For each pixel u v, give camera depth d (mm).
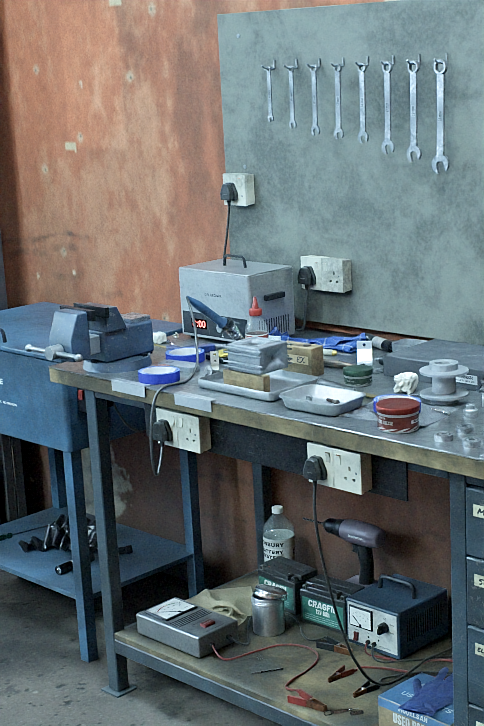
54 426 3623
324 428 2736
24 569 3945
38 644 3893
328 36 3375
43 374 3610
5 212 4602
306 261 3531
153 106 3957
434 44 3151
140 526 4413
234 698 3216
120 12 3977
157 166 3997
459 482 2591
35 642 3907
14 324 4012
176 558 3967
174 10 3812
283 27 3475
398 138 3282
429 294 3310
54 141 4328
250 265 3558
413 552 3577
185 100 3854
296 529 3883
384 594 3352
